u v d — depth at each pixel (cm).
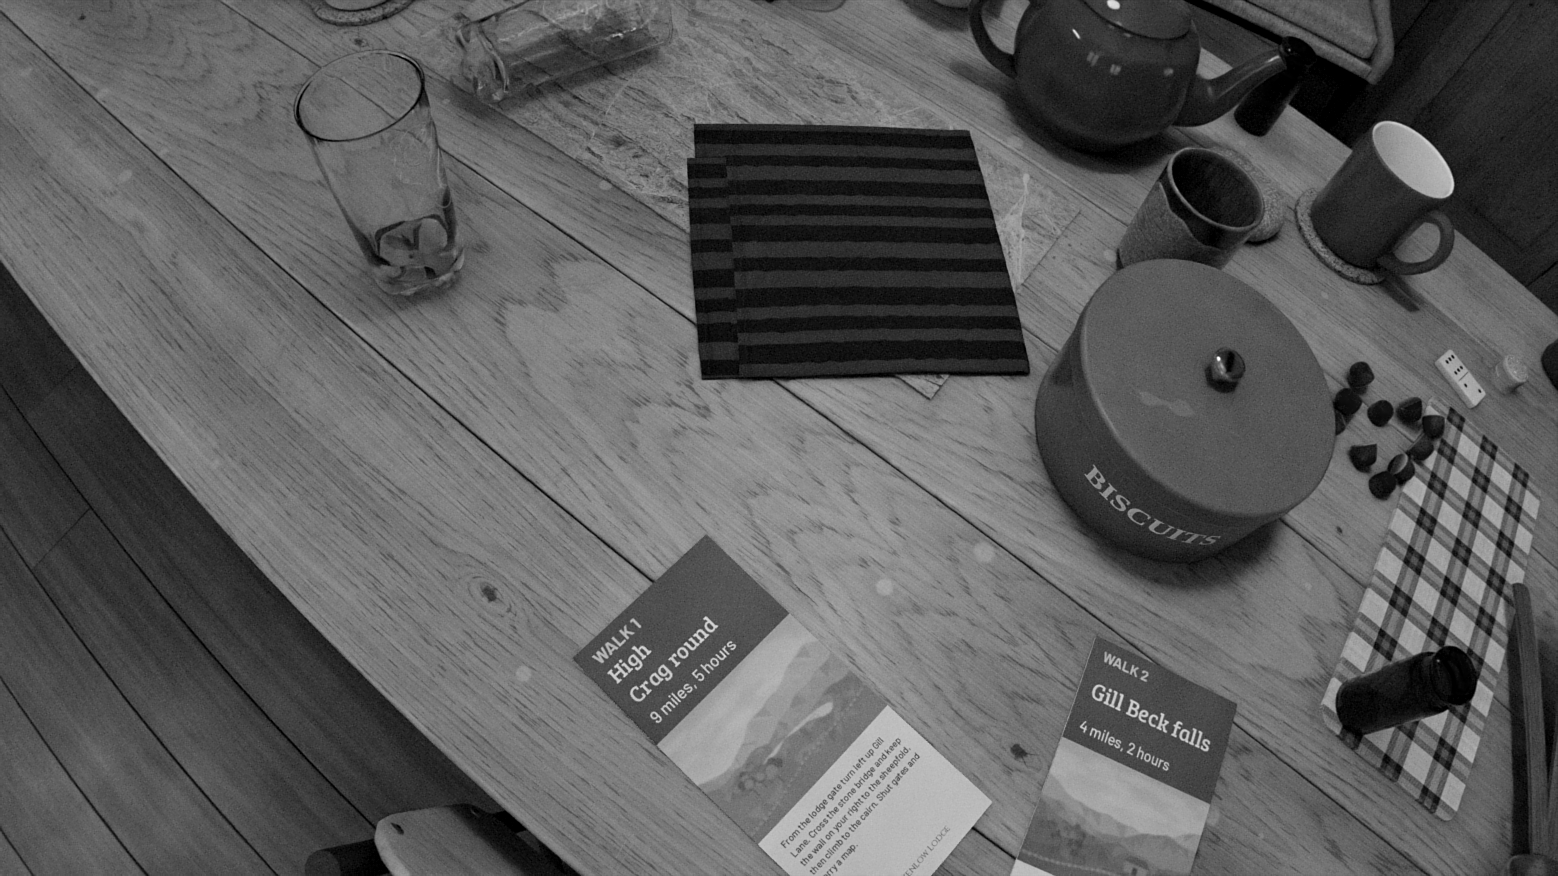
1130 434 44.6
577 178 58.0
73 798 103.2
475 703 43.8
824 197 58.5
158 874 101.3
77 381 128.5
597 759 43.4
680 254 56.1
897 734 45.3
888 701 46.1
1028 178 62.1
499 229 55.7
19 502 119.0
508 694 44.2
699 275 55.3
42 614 112.7
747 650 46.3
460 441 49.4
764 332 53.9
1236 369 45.1
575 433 50.4
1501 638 51.2
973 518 50.9
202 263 52.6
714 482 50.1
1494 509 55.4
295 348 50.7
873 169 60.1
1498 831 46.0
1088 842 43.9
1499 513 55.3
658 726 44.2
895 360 53.7
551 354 52.3
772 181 58.6
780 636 46.8
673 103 61.4
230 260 52.9
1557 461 58.6
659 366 52.7
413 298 52.9
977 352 54.7
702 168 58.8
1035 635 48.4
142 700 110.2
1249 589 50.9
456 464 48.9
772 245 56.4
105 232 52.9
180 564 118.8
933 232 58.3
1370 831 45.5
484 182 57.2
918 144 61.9
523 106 60.1
